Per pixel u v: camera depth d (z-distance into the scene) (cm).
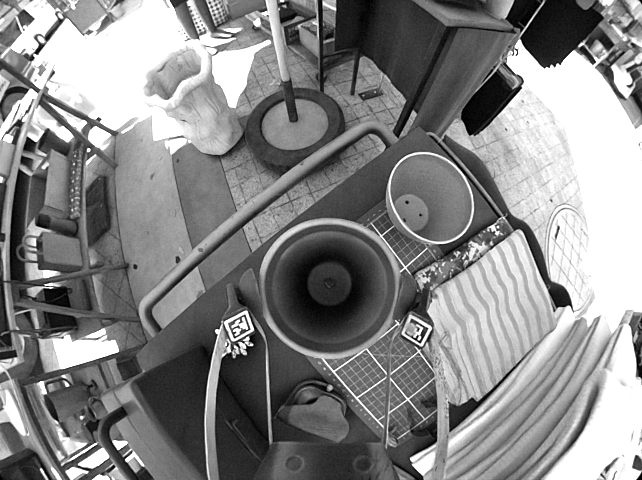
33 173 69.4
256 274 27.3
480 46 29.2
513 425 16.1
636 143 119.9
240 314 13.8
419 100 75.5
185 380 18.7
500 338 23.0
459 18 23.8
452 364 23.4
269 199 32.3
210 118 82.8
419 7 45.0
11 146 34.8
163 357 25.5
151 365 25.2
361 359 25.1
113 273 104.1
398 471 21.1
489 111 65.5
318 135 99.3
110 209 111.3
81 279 73.8
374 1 59.2
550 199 105.7
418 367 24.6
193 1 92.8
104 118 126.9
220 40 133.7
